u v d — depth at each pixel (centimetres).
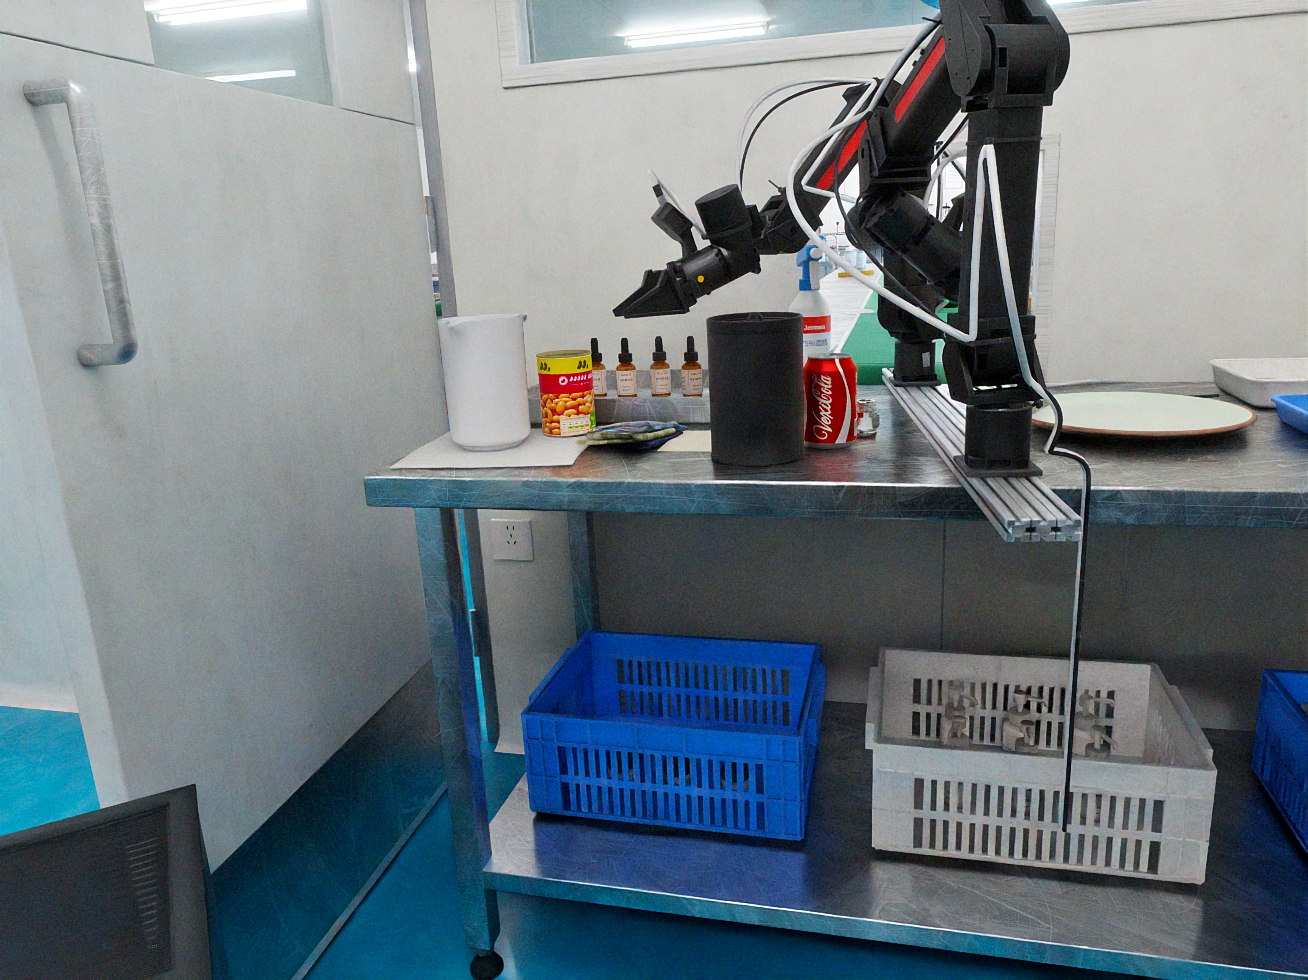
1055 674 146.9
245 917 122.9
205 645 115.2
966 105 87.3
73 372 95.8
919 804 137.8
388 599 159.1
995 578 164.9
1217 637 158.3
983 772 122.8
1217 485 91.4
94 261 98.3
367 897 153.5
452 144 168.4
